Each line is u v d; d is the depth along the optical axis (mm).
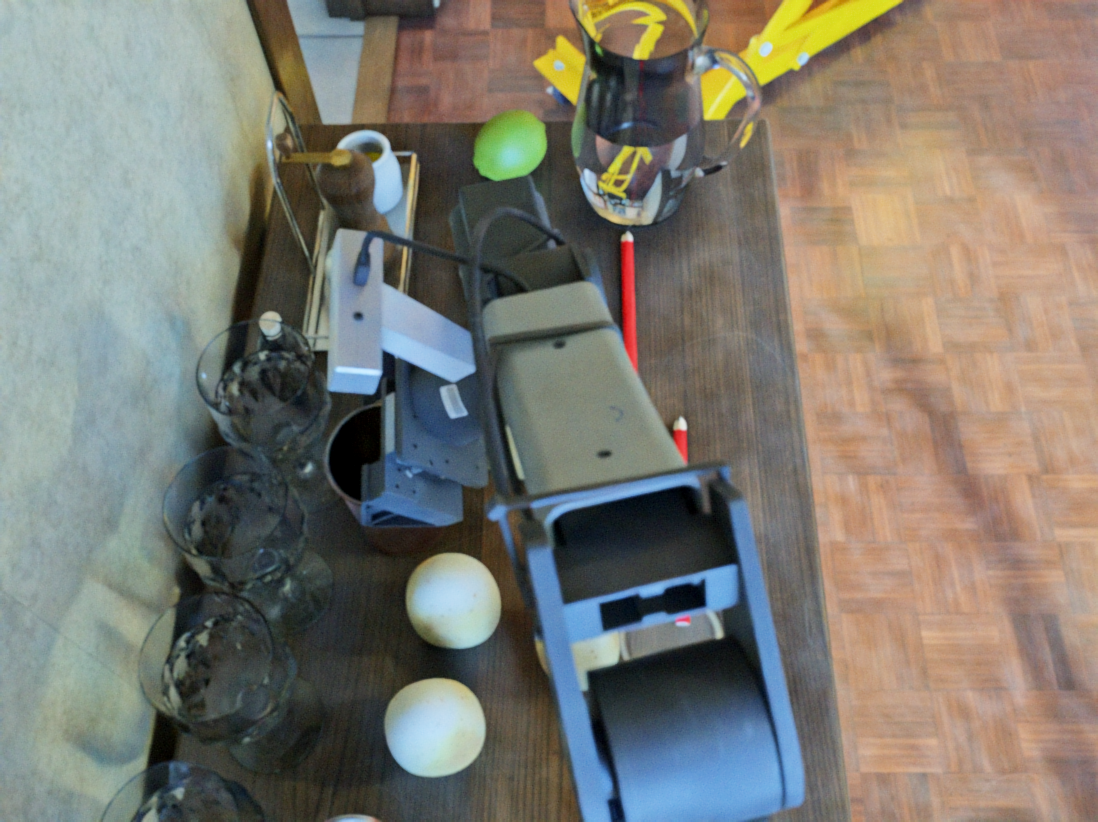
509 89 2192
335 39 2278
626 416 447
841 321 1895
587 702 442
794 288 1932
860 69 2189
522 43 2255
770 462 880
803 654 803
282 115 1167
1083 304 1896
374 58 2240
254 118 1068
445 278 980
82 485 698
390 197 993
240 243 1022
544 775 766
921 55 2202
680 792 373
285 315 966
